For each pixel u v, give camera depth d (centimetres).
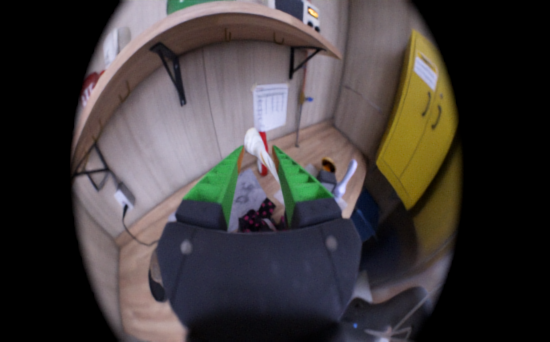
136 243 20.1
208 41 17.1
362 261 53.9
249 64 31.9
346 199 45.5
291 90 49.5
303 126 71.8
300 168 10.6
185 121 29.0
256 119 48.1
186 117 28.5
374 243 51.4
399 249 17.7
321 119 81.3
